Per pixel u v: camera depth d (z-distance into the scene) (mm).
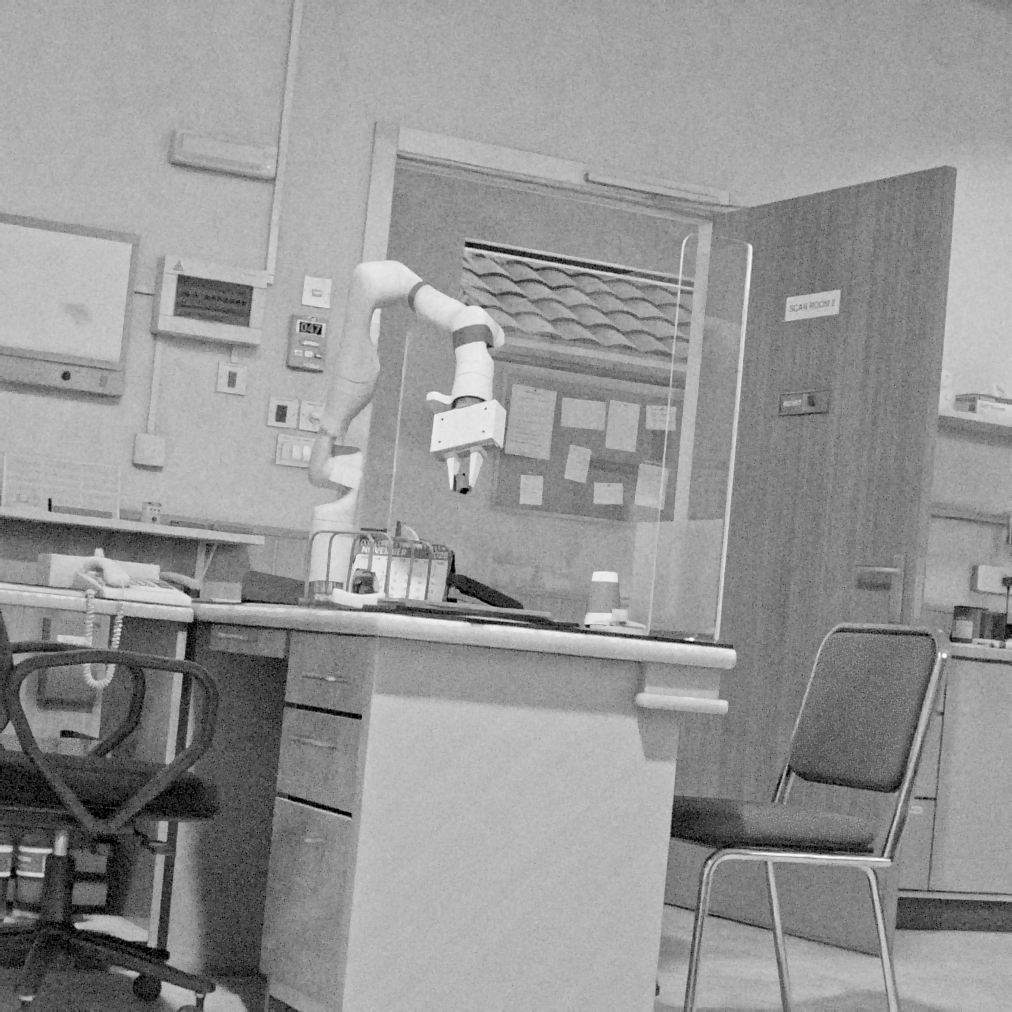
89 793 3675
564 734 3725
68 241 6051
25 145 6063
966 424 7191
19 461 6035
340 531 4251
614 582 3966
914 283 6049
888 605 5995
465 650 3653
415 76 6546
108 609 4370
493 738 3671
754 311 6688
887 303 6141
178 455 6230
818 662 4478
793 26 7091
